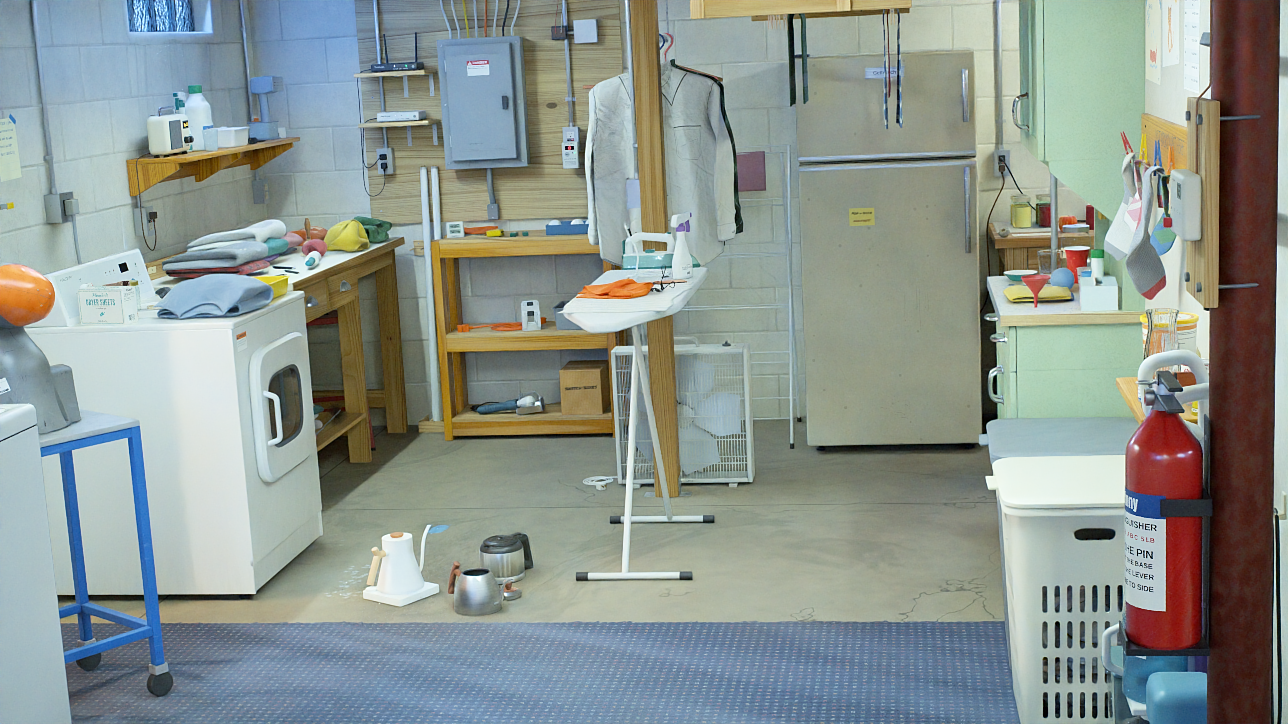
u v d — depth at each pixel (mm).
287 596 5750
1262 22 2375
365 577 5915
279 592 5797
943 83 6942
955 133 6971
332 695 4827
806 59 6611
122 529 5729
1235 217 2428
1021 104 5619
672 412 6682
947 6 7601
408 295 8176
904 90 6969
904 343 7153
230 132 7246
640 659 4986
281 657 5155
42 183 6076
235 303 5656
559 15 7821
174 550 5716
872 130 7015
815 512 6432
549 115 7909
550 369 8145
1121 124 4893
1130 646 2566
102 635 5437
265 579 5818
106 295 5606
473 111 7820
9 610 4181
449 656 5090
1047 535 4152
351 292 7344
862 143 7030
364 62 7983
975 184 6997
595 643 5137
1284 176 3094
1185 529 2508
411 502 6869
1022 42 5584
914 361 7160
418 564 6033
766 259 7910
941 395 7170
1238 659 2537
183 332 5574
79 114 6359
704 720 4517
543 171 7960
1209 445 2510
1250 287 2438
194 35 7400
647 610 5423
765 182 7272
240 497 5650
